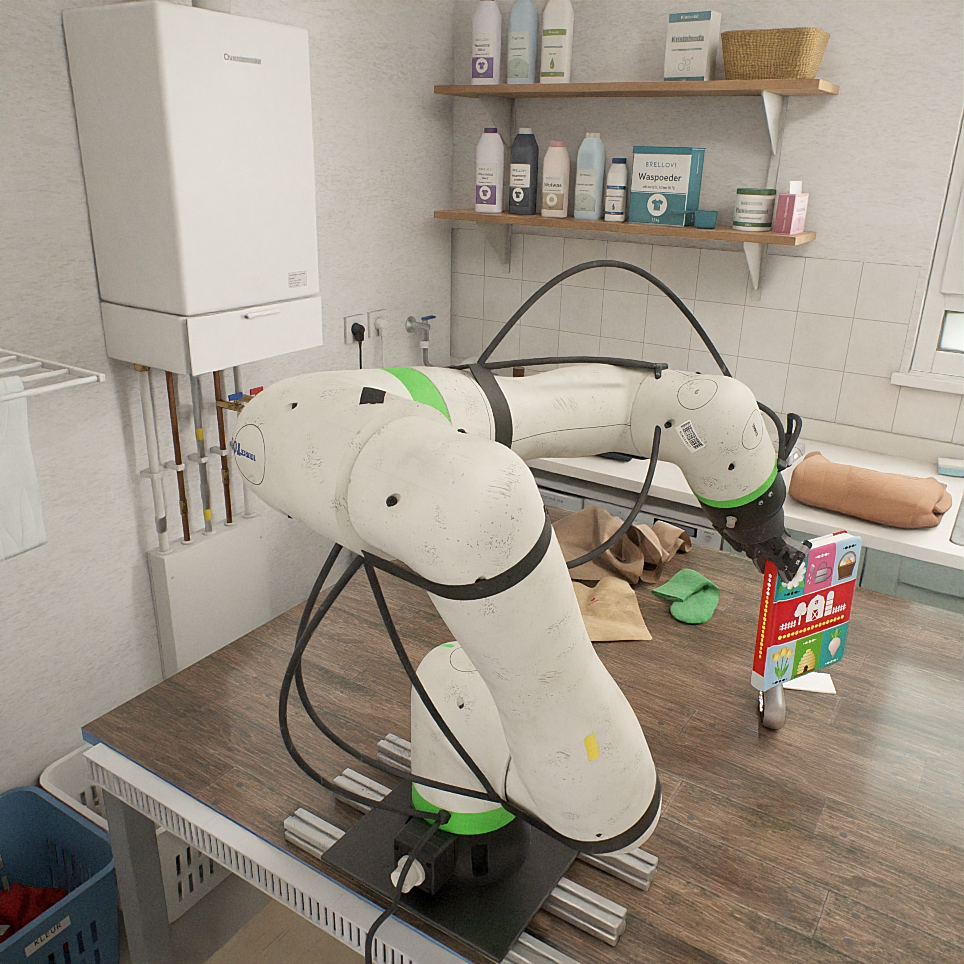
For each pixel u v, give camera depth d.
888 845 1.092
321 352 2.517
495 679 0.659
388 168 2.593
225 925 1.956
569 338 2.808
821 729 1.311
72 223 1.791
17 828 1.941
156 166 1.654
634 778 0.768
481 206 2.670
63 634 1.983
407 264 2.771
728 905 0.997
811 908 0.996
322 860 1.040
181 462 2.107
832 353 2.379
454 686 0.919
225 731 1.268
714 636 1.557
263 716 1.304
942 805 1.162
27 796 1.928
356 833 1.038
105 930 1.774
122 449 2.011
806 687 1.407
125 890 1.371
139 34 1.576
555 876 0.984
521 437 0.830
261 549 2.379
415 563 0.580
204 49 1.639
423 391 0.736
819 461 2.032
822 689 1.403
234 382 2.211
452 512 0.540
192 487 2.214
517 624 0.602
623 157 2.544
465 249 2.923
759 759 1.241
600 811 0.763
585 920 0.958
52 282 1.781
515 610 0.593
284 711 0.733
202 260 1.739
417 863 0.930
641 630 1.561
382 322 2.671
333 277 2.492
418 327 2.825
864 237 2.258
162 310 1.773
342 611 1.605
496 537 0.550
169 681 1.382
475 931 0.912
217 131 1.703
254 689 1.368
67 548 1.944
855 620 1.625
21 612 1.882
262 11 2.082
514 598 0.586
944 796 1.179
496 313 2.931
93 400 1.920
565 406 0.885
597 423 0.917
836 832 1.110
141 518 2.099
